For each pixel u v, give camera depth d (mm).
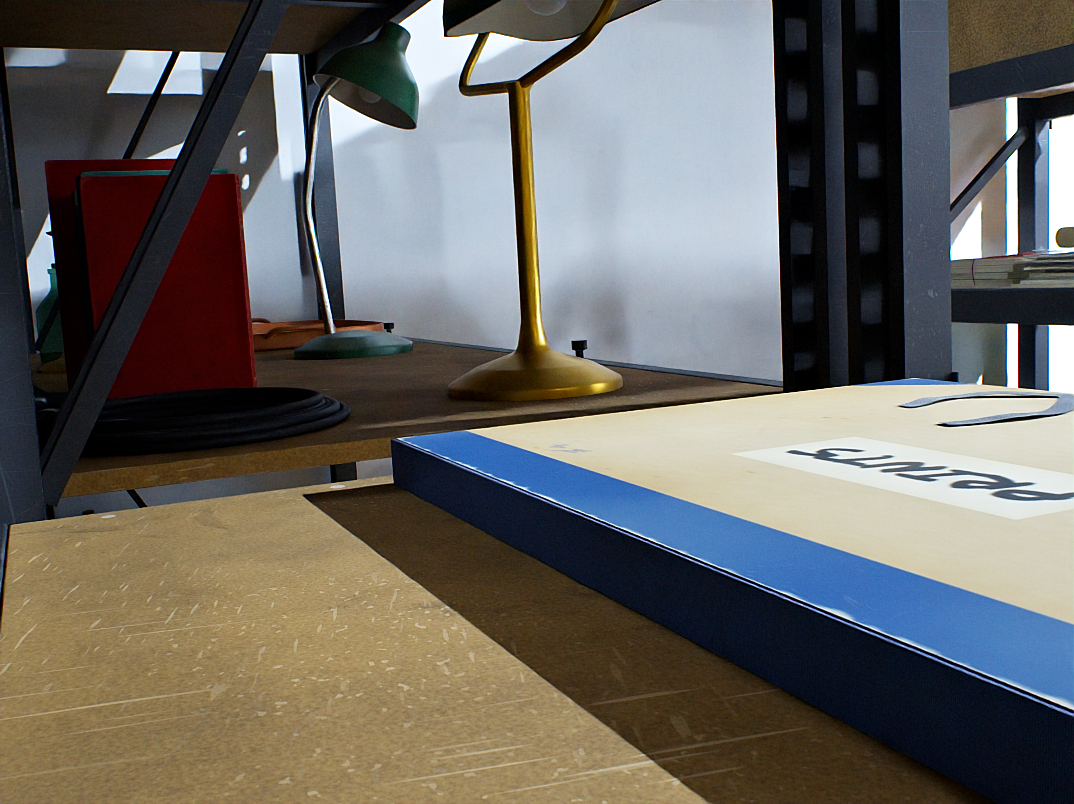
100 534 488
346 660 311
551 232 2482
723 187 2653
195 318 977
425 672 298
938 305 739
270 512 514
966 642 233
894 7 708
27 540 484
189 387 980
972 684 214
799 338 854
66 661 323
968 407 562
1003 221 3021
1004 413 537
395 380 1115
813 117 791
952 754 221
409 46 2314
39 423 793
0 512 519
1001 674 215
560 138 2471
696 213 2629
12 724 278
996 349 3052
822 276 799
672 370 1052
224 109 560
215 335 984
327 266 2179
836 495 378
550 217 2478
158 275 555
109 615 366
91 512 1827
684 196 2612
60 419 612
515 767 239
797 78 832
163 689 296
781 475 417
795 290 849
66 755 257
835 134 785
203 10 1736
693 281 2642
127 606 375
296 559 426
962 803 213
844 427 521
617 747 246
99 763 252
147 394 967
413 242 2355
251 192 2211
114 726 273
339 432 765
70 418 544
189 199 557
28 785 243
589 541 364
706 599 301
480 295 2427
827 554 306
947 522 334
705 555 312
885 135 776
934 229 731
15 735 271
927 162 724
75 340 1162
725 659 295
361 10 1793
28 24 1764
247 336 995
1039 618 245
